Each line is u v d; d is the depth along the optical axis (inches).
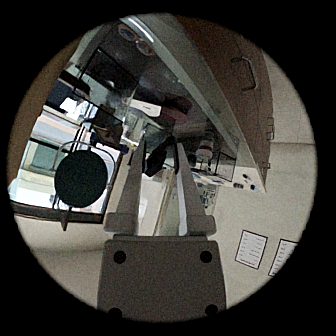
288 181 62.16
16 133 2.90
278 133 62.29
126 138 25.71
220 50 8.35
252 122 16.46
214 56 7.73
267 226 63.03
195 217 3.35
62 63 5.09
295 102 40.01
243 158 16.96
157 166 4.82
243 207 73.60
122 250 2.54
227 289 64.47
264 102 24.42
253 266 60.60
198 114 23.81
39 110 5.45
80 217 122.35
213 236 79.56
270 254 57.80
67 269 85.06
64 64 5.77
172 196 201.37
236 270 65.48
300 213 54.31
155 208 116.51
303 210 53.64
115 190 134.95
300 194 56.70
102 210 131.34
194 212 3.55
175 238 3.22
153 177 109.28
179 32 4.92
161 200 114.68
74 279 78.20
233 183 34.88
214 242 2.79
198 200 3.80
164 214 115.18
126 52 14.71
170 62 6.65
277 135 64.21
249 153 14.91
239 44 11.83
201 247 2.71
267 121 29.18
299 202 56.09
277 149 69.52
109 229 2.98
